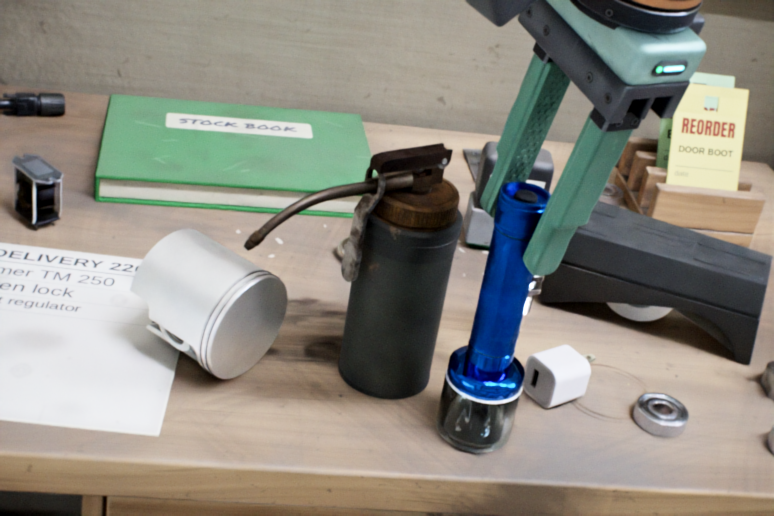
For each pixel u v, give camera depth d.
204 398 0.651
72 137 0.913
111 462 0.597
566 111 1.056
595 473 0.645
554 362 0.685
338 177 0.873
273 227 0.587
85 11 0.969
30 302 0.705
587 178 0.537
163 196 0.838
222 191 0.842
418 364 0.670
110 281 0.739
